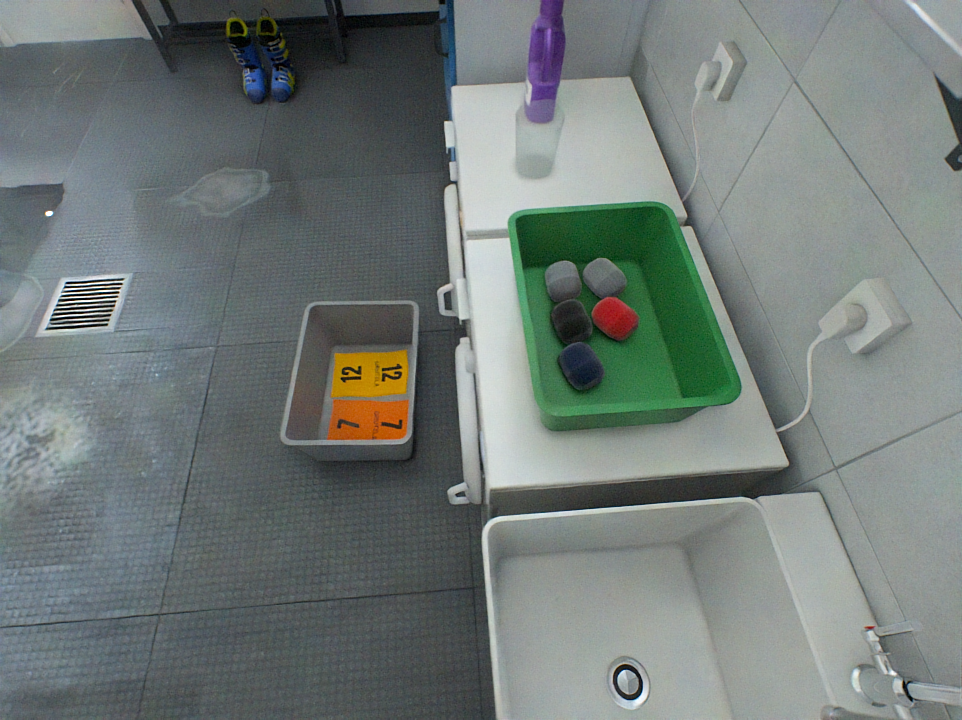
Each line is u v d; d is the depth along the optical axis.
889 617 0.723
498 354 0.992
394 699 1.407
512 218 0.974
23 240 2.317
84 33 3.149
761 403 0.931
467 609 1.519
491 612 0.751
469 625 1.498
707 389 0.853
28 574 1.584
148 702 1.410
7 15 3.031
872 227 0.703
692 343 0.896
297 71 2.992
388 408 1.855
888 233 0.679
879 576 0.735
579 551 1.082
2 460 1.777
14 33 3.119
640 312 1.033
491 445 0.896
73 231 2.343
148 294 2.148
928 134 0.613
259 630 1.497
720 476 0.901
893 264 0.674
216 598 1.543
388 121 2.737
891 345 0.686
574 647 0.993
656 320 1.020
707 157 1.130
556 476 0.866
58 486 1.727
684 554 1.078
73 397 1.901
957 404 0.601
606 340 1.000
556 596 1.040
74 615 1.524
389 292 2.139
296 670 1.444
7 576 1.582
